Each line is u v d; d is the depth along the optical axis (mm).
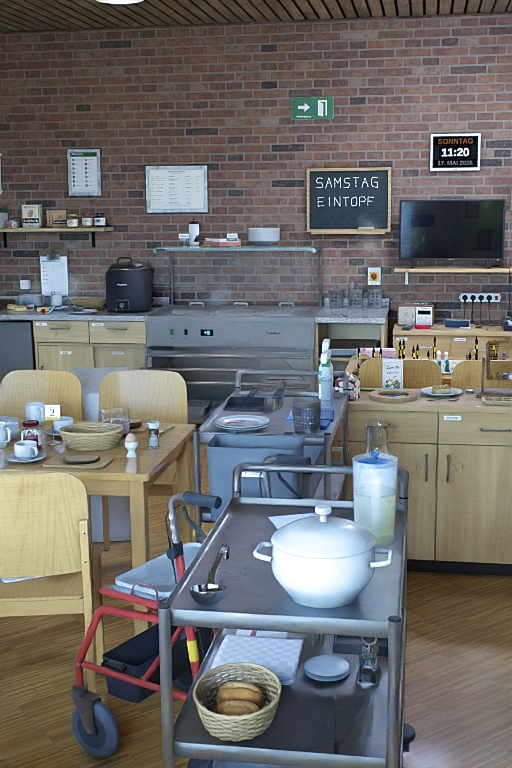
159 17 6916
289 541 2134
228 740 2197
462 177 7103
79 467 3701
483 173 7072
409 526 4569
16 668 3761
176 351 6934
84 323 7037
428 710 3424
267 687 2352
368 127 7139
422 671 3702
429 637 3983
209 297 7554
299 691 2408
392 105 7088
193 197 7426
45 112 7498
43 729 3330
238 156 7325
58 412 4057
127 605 4324
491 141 7023
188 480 4366
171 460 4124
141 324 6972
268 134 7264
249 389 7612
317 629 2054
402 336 6959
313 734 2217
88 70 7384
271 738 2203
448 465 4449
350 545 2110
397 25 6980
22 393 4936
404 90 7053
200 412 7129
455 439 4461
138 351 7064
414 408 4450
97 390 5045
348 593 2123
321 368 4197
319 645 2651
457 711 3416
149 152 7424
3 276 7790
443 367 5657
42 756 3171
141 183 7477
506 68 6918
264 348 6920
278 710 2321
